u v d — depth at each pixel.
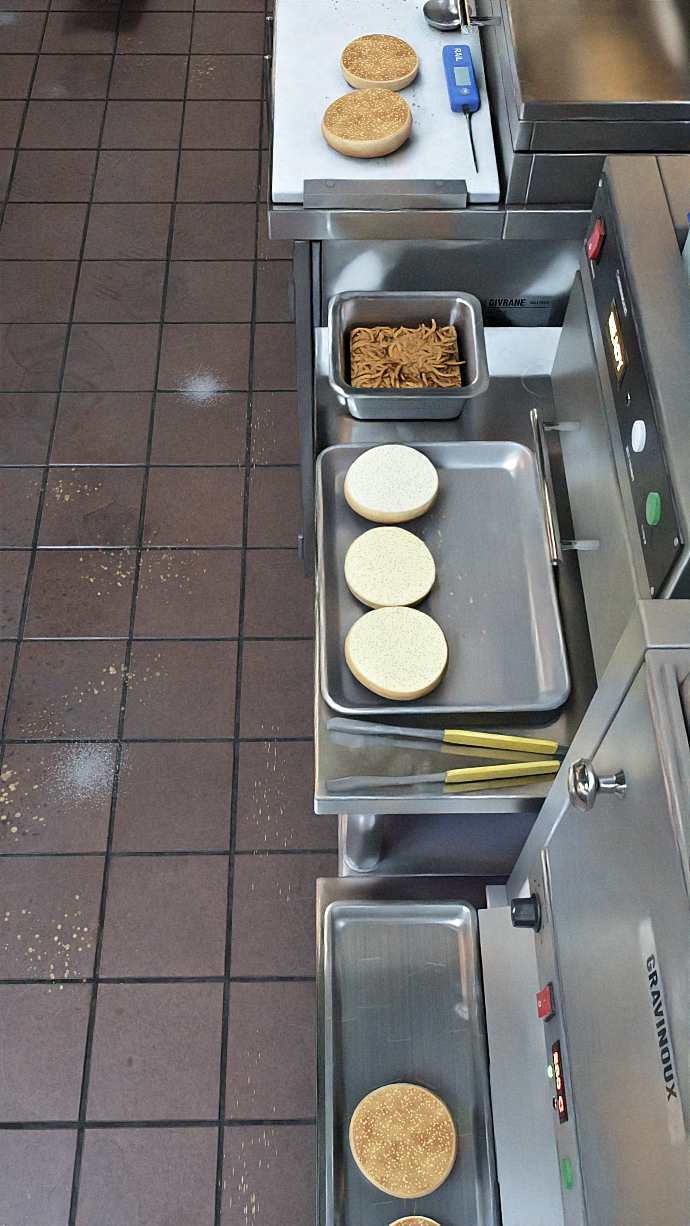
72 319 2.378
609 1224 0.728
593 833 0.765
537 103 1.106
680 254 0.886
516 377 1.272
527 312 1.329
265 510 2.111
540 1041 1.018
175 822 1.780
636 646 0.657
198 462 2.170
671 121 1.126
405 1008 1.102
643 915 0.646
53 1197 1.498
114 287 2.425
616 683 0.703
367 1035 1.088
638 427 0.832
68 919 1.696
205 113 2.755
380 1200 1.013
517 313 1.330
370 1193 1.016
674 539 0.757
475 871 1.272
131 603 1.998
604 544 0.954
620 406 0.896
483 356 1.200
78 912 1.702
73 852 1.753
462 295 1.249
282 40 1.333
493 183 1.197
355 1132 1.017
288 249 2.496
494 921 1.088
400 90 1.283
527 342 1.302
